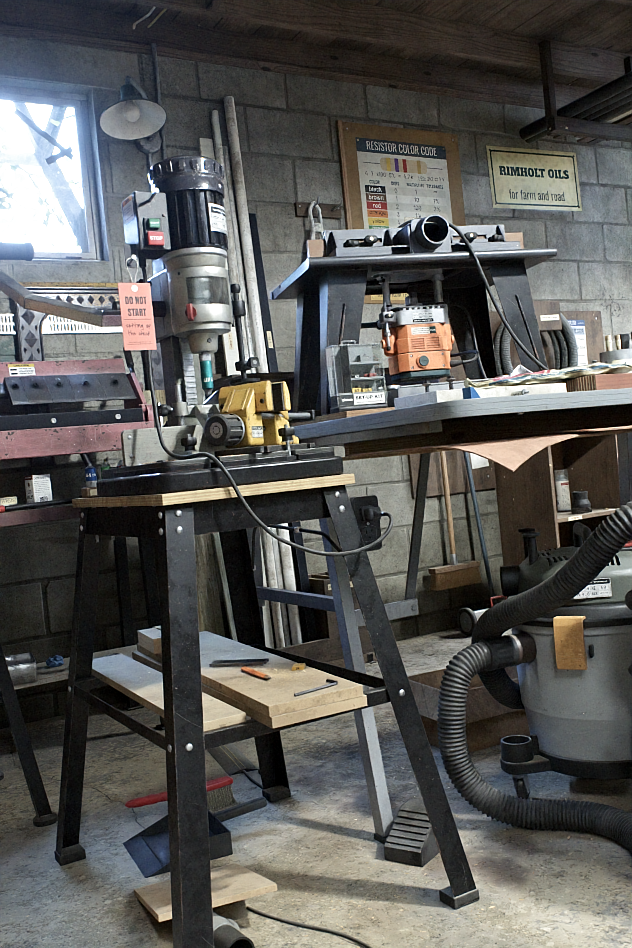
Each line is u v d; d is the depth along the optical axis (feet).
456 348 14.290
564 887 5.685
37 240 11.499
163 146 12.023
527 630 6.908
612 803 6.898
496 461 5.445
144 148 11.828
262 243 12.766
